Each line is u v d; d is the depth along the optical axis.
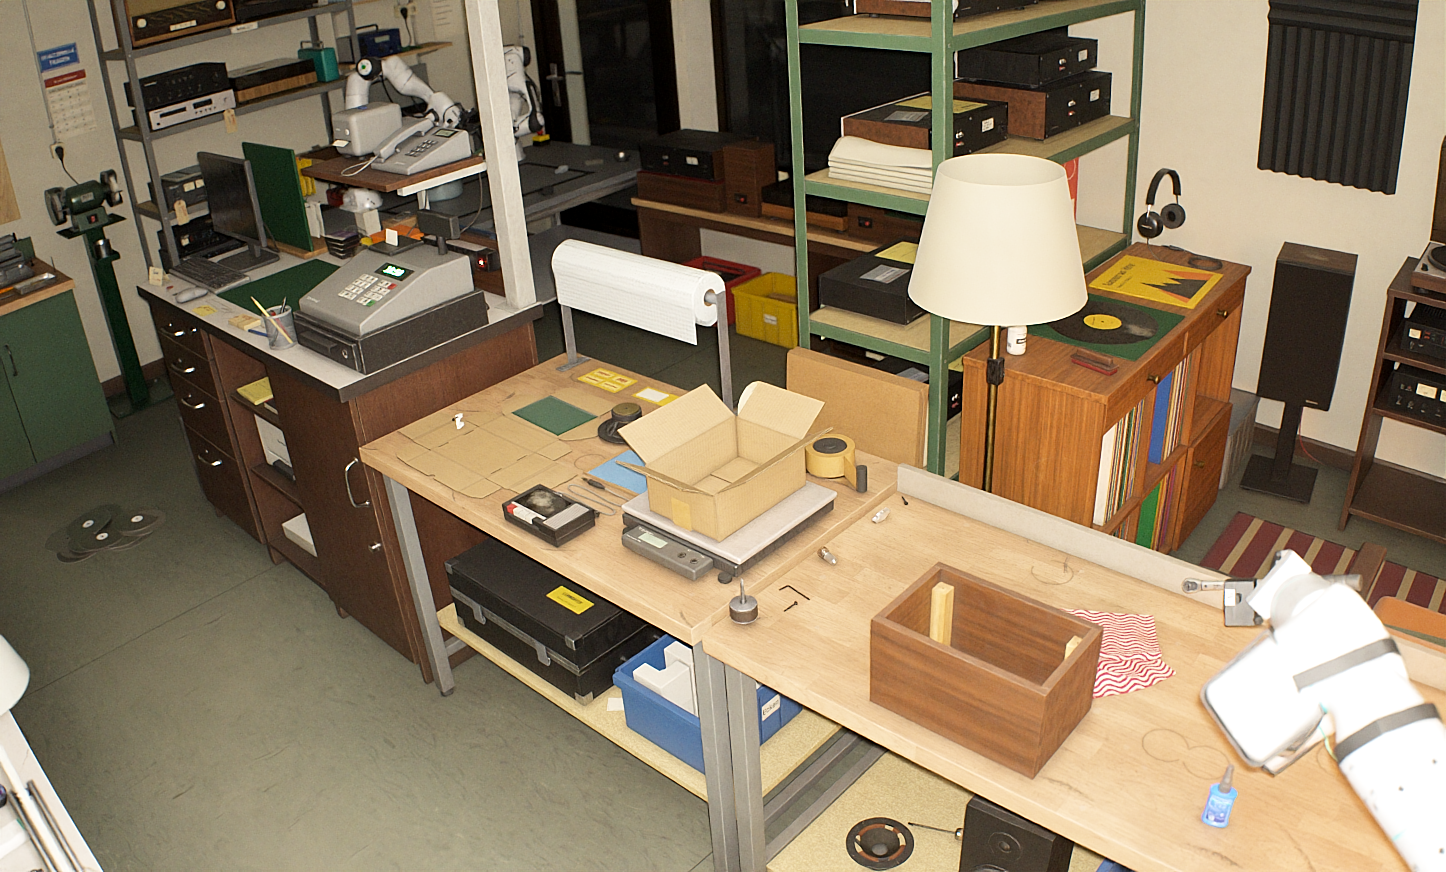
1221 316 3.007
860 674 1.773
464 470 2.477
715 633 1.898
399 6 5.678
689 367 4.857
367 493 2.754
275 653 3.211
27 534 3.937
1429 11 2.890
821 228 4.540
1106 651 1.744
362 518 2.846
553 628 2.508
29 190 4.535
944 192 2.104
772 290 5.270
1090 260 3.203
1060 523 2.009
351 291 2.728
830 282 2.924
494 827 2.557
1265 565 3.219
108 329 4.854
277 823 2.581
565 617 2.542
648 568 2.089
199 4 4.538
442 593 3.005
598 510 2.282
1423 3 2.894
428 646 2.925
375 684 3.063
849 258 4.439
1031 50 2.963
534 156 5.635
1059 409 2.528
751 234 4.764
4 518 4.064
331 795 2.668
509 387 2.867
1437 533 3.117
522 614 2.585
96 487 4.252
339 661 3.165
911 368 3.226
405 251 2.848
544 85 5.953
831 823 2.327
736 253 5.464
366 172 2.742
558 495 2.272
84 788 2.685
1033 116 2.948
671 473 2.183
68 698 3.033
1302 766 1.473
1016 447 2.659
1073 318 2.812
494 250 2.974
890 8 2.610
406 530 2.742
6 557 3.789
